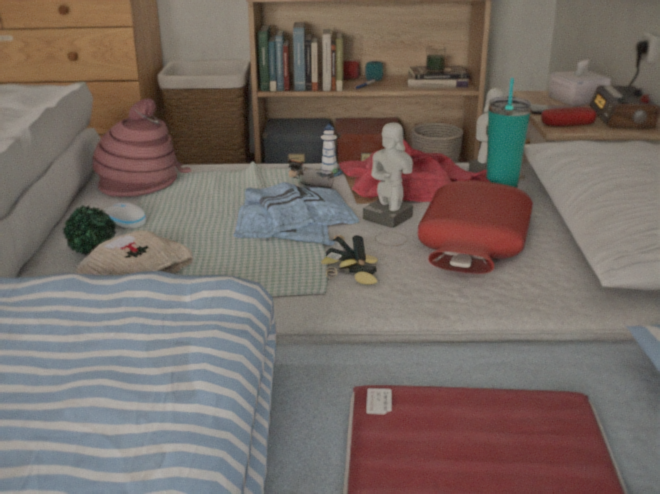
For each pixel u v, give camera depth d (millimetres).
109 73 2800
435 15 3104
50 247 1410
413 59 3186
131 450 677
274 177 1725
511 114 1521
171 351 806
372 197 1599
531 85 3261
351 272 1300
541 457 852
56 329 848
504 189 1484
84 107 1688
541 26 3148
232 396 754
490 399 948
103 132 2902
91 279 957
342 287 1264
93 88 2825
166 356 800
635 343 1117
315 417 957
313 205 1508
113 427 703
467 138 3214
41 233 1408
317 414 962
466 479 820
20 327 849
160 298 911
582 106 2094
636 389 1002
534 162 1672
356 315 1183
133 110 1611
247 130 3178
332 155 1723
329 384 1020
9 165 1274
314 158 3109
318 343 1159
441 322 1171
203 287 925
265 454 816
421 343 1129
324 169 1738
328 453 896
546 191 1643
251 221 1439
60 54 2768
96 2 2684
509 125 1533
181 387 751
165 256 1279
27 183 1358
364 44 3159
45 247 1410
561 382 1019
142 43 2861
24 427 693
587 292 1240
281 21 3117
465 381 1023
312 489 844
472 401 946
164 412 720
